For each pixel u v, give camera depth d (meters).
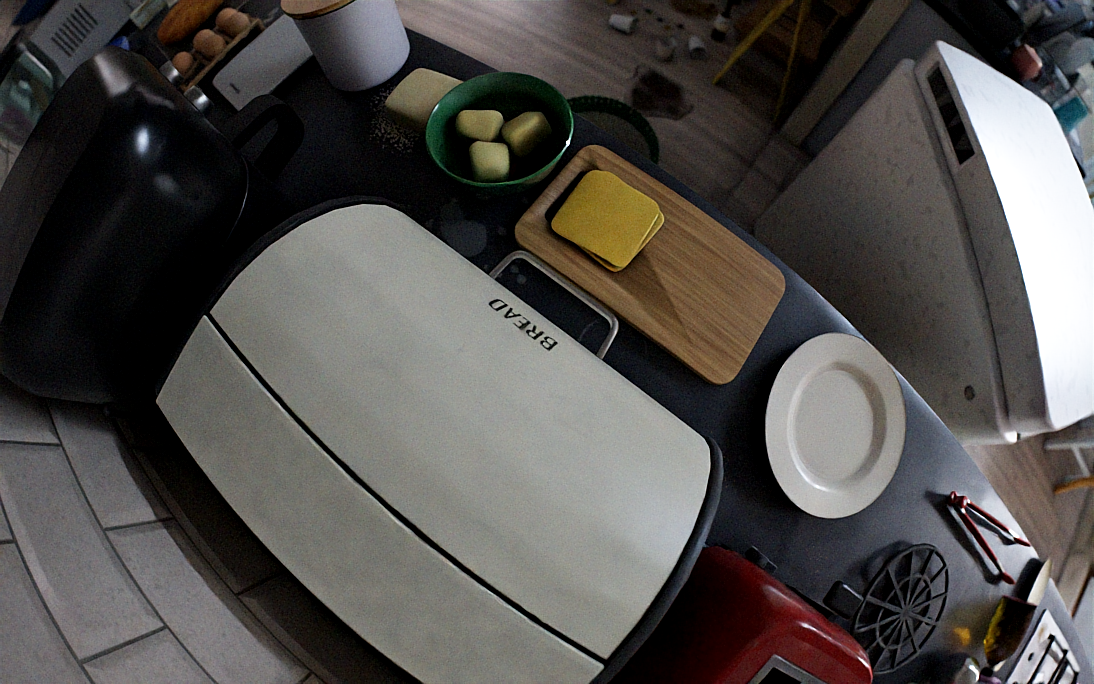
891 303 0.717
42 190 0.148
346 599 0.233
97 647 0.130
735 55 1.406
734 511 0.420
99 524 0.215
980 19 0.560
